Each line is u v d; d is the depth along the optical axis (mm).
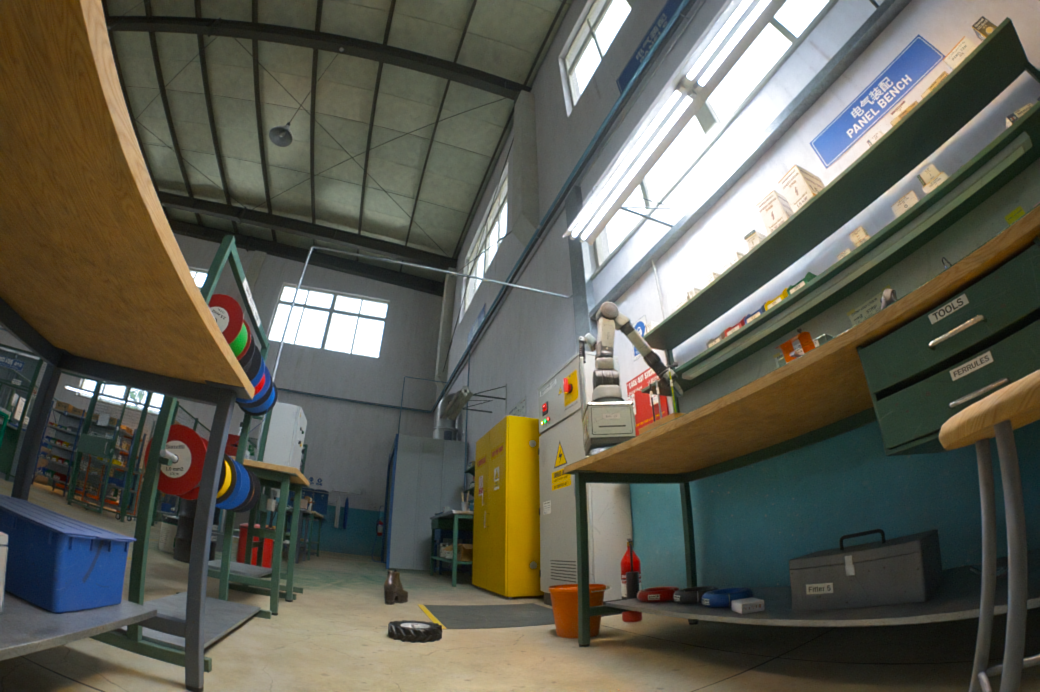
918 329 595
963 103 772
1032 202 633
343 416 10736
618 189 2262
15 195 302
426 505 6443
